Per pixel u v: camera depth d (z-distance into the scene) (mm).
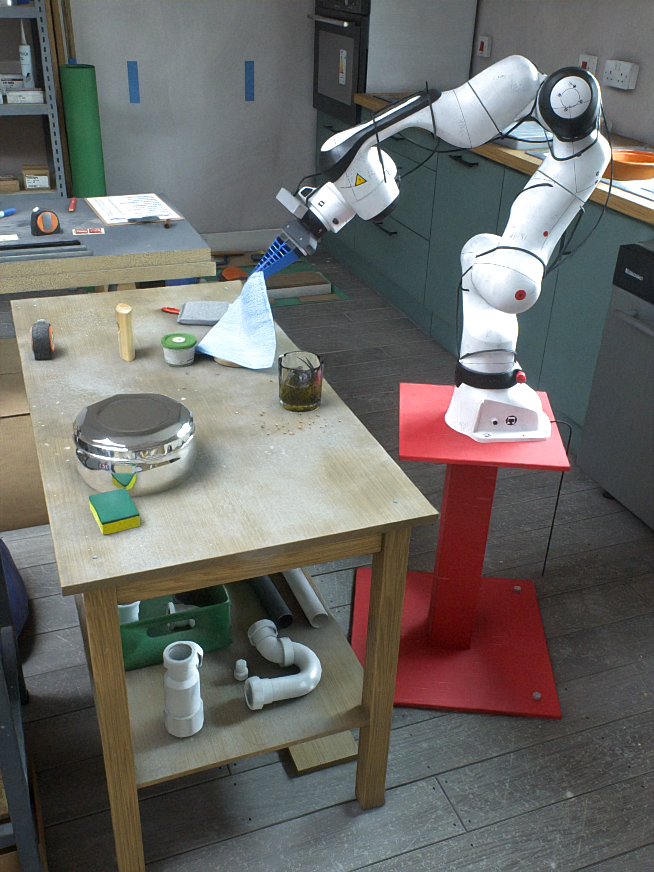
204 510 1358
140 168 4455
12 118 4139
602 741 1904
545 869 1632
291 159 4714
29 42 4016
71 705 1941
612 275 2595
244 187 4694
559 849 1670
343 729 1594
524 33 3784
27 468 2430
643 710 1987
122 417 1409
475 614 2070
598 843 1684
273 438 1565
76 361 1822
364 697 1616
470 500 1913
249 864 1621
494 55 4021
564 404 2918
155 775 1486
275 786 1772
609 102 3344
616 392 2477
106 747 1398
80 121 3814
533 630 2190
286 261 1782
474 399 1780
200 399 1689
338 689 1672
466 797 1765
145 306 2112
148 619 1651
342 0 4060
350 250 4600
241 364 1805
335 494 1410
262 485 1427
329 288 4302
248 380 1771
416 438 1795
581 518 2658
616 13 3240
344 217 1768
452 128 1600
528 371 3093
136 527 1312
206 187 4621
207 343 1877
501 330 1723
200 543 1282
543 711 1956
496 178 3105
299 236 1772
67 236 2332
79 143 3859
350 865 1626
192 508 1361
